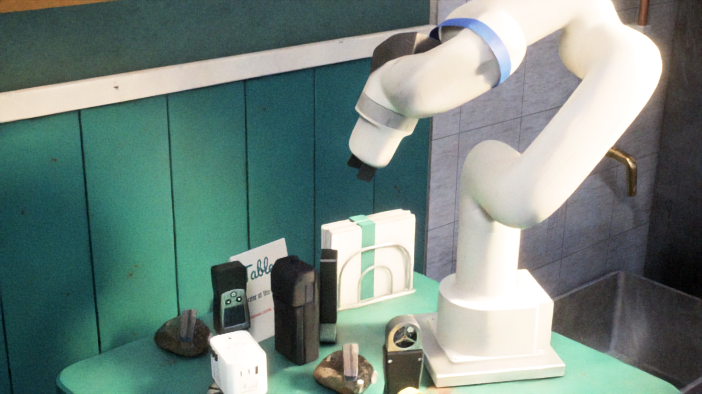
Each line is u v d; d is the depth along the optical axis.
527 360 1.317
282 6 1.683
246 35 1.650
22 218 1.462
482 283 1.299
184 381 1.290
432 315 1.433
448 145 2.063
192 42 1.584
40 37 1.414
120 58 1.507
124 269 1.606
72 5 1.433
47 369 1.562
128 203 1.576
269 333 1.403
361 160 1.227
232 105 1.658
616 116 1.139
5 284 1.473
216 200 1.691
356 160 1.270
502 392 1.278
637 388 1.292
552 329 2.501
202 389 1.273
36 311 1.521
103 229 1.559
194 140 1.626
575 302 2.538
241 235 1.749
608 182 2.513
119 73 1.513
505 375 1.295
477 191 1.224
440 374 1.280
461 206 1.294
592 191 2.476
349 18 1.790
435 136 2.029
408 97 1.139
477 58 1.135
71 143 1.481
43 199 1.476
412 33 1.170
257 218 1.763
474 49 1.132
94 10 1.457
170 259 1.661
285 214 1.805
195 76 1.584
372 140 1.212
